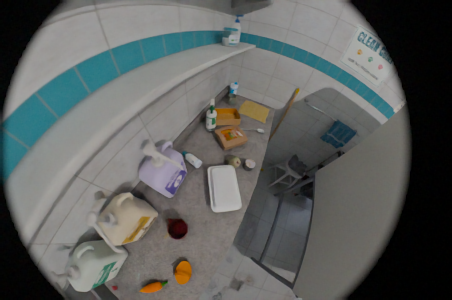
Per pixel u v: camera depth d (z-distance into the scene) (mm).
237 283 802
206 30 439
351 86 467
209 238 452
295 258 891
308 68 607
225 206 482
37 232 113
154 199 548
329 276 217
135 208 337
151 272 342
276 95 928
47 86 106
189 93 611
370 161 296
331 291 157
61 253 176
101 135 130
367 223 203
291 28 473
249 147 749
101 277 211
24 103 75
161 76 221
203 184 605
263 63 781
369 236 166
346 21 227
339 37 324
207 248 425
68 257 202
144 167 408
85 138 119
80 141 116
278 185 1472
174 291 300
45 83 100
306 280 302
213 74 747
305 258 418
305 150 1148
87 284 152
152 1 180
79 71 154
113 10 130
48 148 107
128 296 251
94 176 295
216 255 407
